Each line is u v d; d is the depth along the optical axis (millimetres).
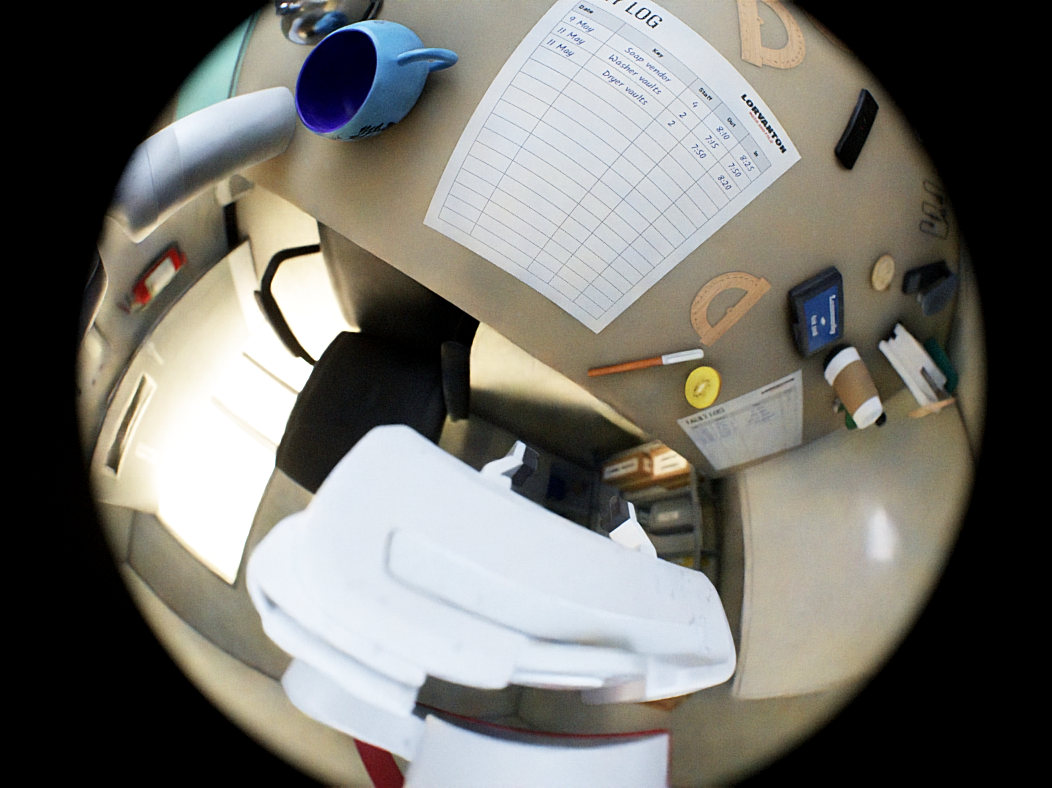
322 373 687
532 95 124
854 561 164
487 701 1186
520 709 1206
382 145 158
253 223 893
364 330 807
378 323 772
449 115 140
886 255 88
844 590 146
